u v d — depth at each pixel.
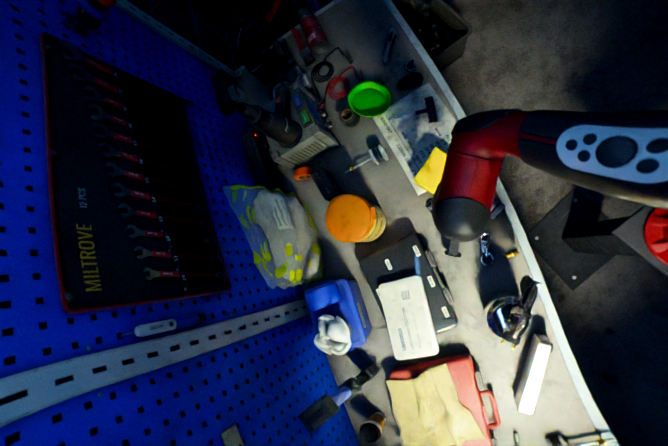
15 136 0.427
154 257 0.590
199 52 1.085
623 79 1.292
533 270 0.740
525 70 1.497
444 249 0.853
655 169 0.228
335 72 1.037
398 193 0.921
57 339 0.376
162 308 0.561
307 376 0.857
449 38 1.522
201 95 0.982
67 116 0.517
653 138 0.230
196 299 0.645
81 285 0.436
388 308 0.833
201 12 1.341
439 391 0.750
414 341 0.795
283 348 0.825
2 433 0.301
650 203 0.249
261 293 0.848
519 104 1.512
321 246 1.025
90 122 0.560
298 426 0.728
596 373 1.277
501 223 0.786
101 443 0.366
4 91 0.438
